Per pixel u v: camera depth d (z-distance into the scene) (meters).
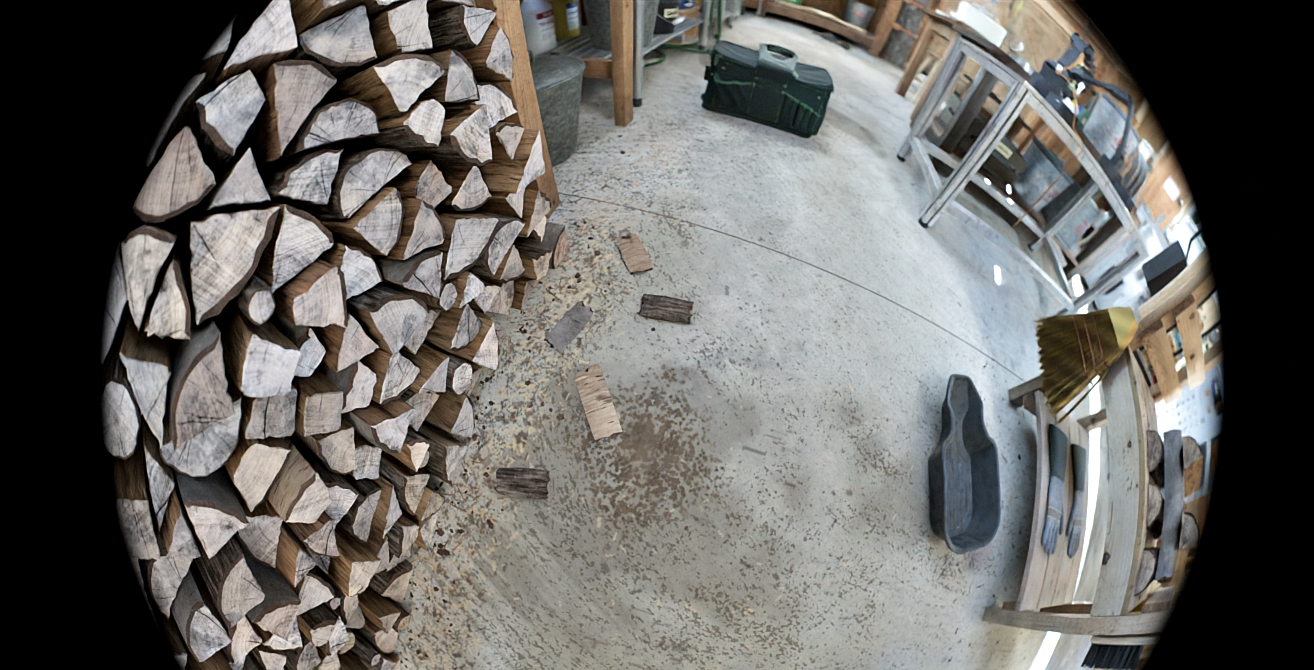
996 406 0.630
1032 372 0.680
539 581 0.484
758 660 0.448
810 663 0.442
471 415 0.539
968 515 0.534
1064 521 0.406
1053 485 0.427
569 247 0.692
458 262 0.393
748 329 0.656
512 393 0.591
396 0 0.099
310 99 0.100
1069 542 0.377
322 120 0.128
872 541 0.523
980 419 0.539
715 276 0.695
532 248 0.599
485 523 0.510
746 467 0.566
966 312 0.725
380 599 0.381
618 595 0.485
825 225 0.776
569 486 0.543
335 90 0.143
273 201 0.172
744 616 0.478
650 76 1.063
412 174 0.295
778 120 0.903
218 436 0.112
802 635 0.464
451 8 0.169
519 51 0.359
